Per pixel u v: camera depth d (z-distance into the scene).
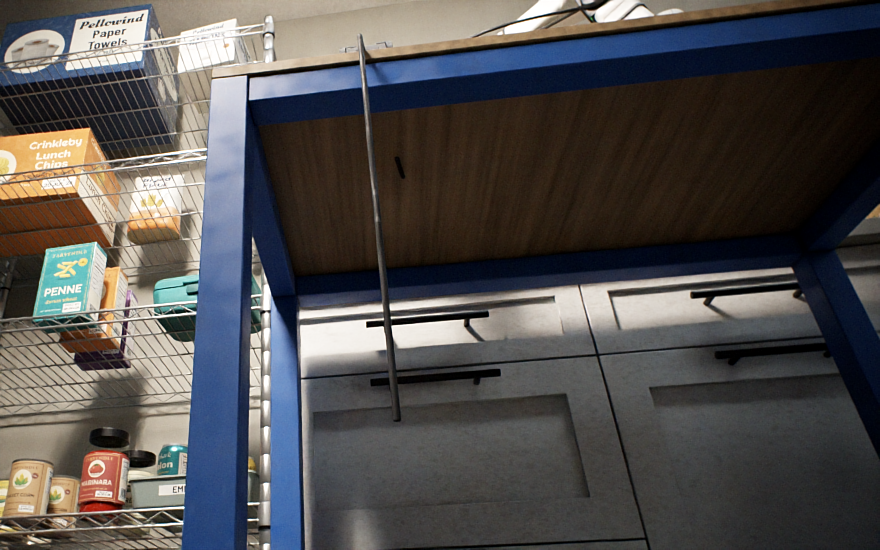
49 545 1.435
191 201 2.075
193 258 1.966
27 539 1.333
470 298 1.083
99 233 1.804
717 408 0.946
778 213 0.914
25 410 1.803
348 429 1.015
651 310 1.033
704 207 0.899
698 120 0.760
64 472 1.698
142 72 1.840
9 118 1.977
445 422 0.997
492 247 0.971
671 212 0.907
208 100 1.922
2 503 1.329
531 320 1.056
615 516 0.891
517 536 0.897
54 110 1.950
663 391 0.970
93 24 1.954
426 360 1.042
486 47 0.668
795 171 0.839
